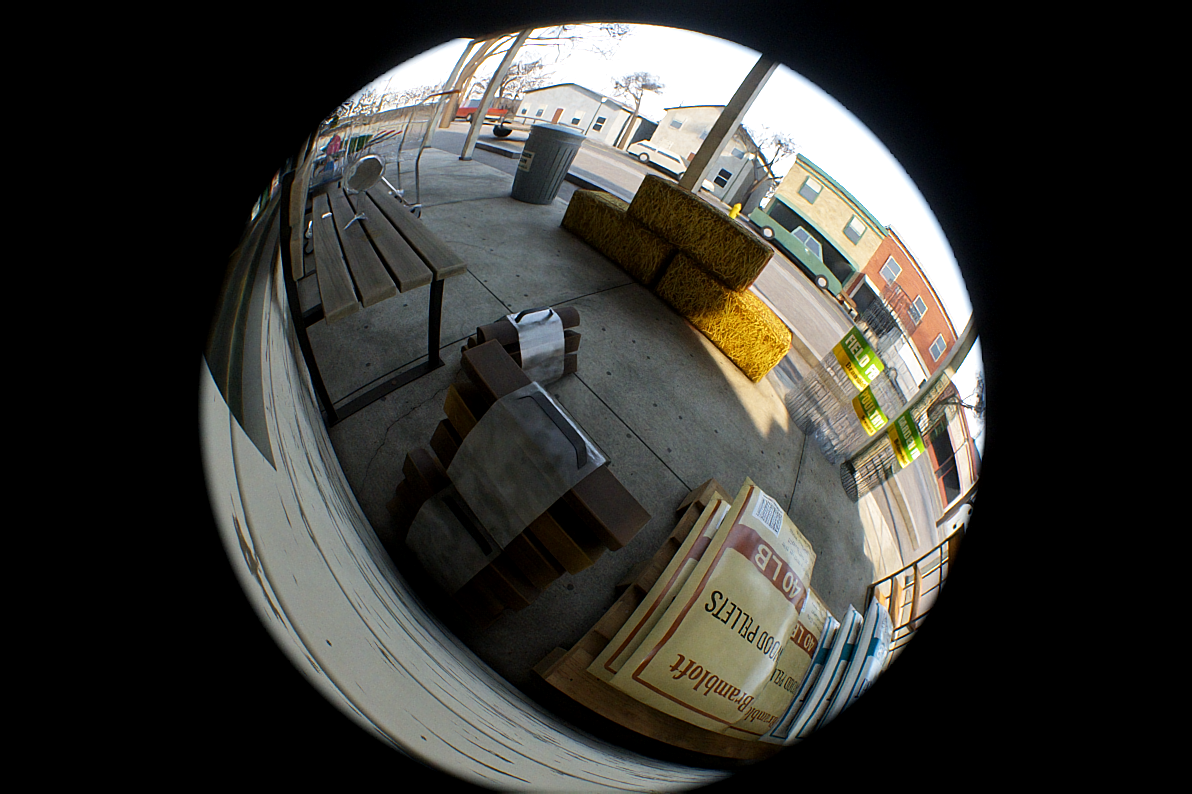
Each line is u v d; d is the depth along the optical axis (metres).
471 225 1.669
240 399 0.141
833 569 1.117
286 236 0.244
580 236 1.993
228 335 0.120
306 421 0.405
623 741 0.447
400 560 0.609
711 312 1.680
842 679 0.324
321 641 0.066
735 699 0.320
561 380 1.166
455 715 0.128
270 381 0.212
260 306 0.206
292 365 0.415
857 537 1.363
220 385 0.099
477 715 0.163
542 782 0.069
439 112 2.648
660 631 0.433
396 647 0.173
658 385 1.359
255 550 0.057
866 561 1.271
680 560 0.664
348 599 0.159
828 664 0.443
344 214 0.641
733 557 0.534
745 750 0.319
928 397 1.048
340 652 0.077
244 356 0.166
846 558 1.206
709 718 0.306
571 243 1.929
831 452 1.698
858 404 1.421
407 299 1.112
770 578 0.518
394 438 0.790
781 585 0.515
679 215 1.480
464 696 0.196
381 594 0.277
